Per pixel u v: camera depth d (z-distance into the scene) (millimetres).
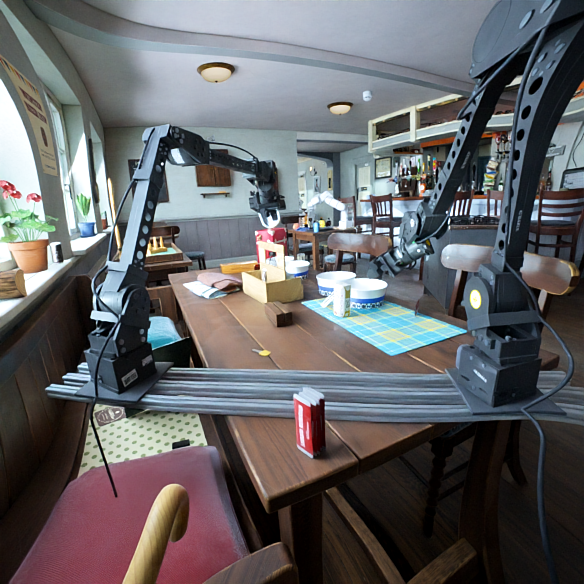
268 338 824
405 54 2732
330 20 2151
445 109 4648
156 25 2087
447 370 583
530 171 412
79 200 2558
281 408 514
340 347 754
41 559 506
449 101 3973
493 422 704
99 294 589
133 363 581
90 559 480
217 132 5356
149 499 560
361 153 8148
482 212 3841
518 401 470
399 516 1054
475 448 757
